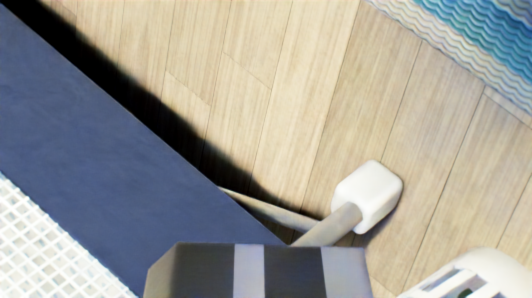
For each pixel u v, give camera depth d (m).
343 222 1.329
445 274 1.348
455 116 1.272
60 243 1.493
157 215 1.304
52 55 1.410
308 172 1.474
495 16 1.169
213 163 1.592
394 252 1.441
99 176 1.323
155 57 1.564
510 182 1.266
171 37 1.522
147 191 1.320
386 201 1.354
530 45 1.158
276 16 1.378
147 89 1.609
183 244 0.100
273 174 1.520
